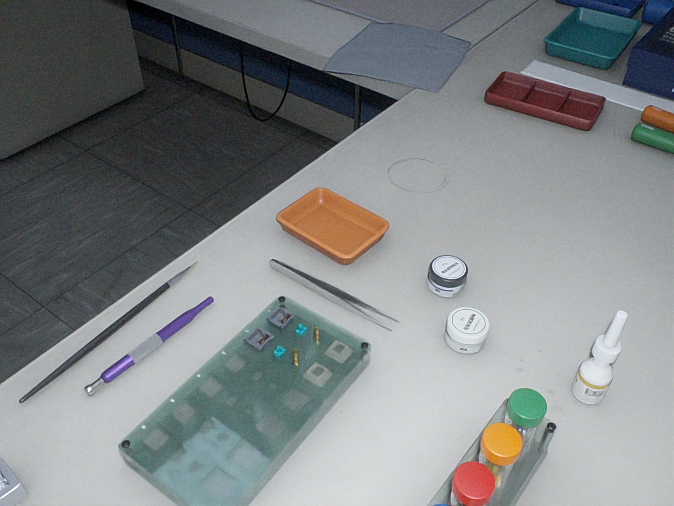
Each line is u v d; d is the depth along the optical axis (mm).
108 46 2032
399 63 804
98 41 1996
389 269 541
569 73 788
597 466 412
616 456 417
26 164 1918
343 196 612
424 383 458
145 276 1582
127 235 1691
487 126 703
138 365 467
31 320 1477
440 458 415
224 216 1750
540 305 512
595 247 562
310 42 849
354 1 940
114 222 1729
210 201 1796
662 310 509
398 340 486
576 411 442
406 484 402
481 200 609
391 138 685
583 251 559
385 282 530
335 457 415
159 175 1883
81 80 2006
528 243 566
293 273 525
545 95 749
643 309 510
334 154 663
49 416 436
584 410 442
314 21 897
